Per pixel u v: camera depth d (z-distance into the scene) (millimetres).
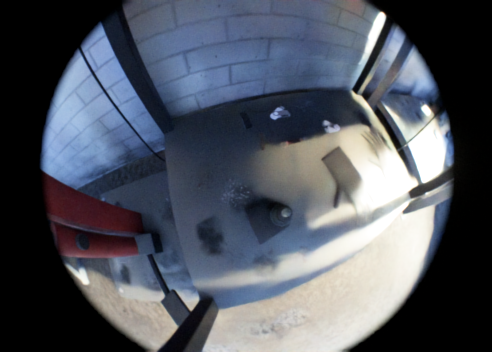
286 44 340
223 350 280
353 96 492
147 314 325
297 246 301
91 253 184
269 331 332
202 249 298
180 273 416
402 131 433
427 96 813
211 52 315
